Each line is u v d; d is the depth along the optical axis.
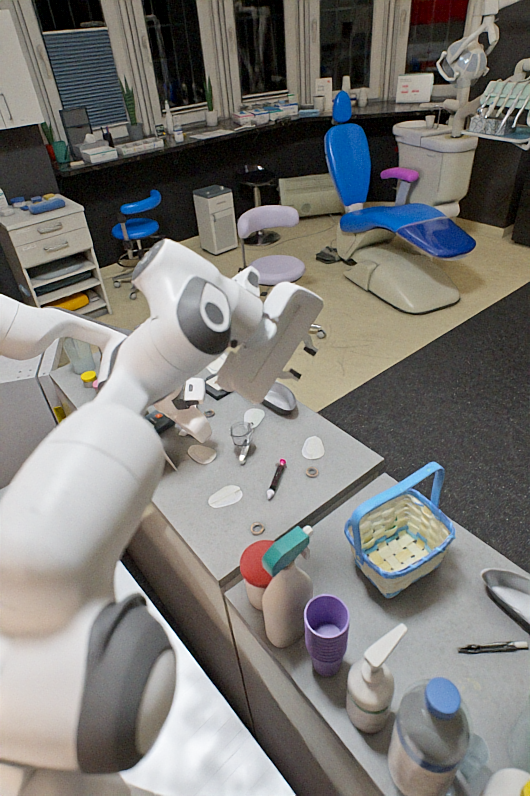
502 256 4.146
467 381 2.834
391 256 3.780
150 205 3.683
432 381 2.858
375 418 2.640
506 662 0.840
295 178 4.913
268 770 0.870
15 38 2.862
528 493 2.172
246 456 1.248
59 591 0.351
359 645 0.879
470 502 2.157
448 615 0.910
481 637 0.875
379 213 3.494
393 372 2.955
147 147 3.729
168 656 0.379
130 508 0.405
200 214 4.472
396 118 4.703
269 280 2.961
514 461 2.326
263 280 2.973
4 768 0.355
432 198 3.752
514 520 2.067
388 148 4.879
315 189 4.968
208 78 4.172
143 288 0.627
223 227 4.491
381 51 4.560
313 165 5.015
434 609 0.921
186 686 0.988
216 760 0.887
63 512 0.362
